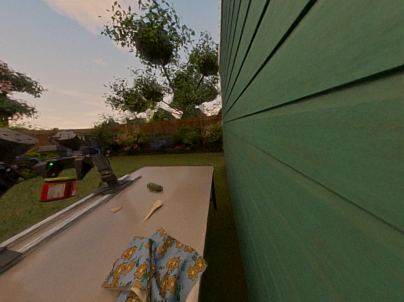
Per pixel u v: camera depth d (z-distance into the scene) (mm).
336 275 103
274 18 172
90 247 408
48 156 3419
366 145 75
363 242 81
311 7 115
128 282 261
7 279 335
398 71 64
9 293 303
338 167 94
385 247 70
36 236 477
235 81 555
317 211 119
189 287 282
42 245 433
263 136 247
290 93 148
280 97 171
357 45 76
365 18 71
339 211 97
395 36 60
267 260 283
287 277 189
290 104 158
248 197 435
